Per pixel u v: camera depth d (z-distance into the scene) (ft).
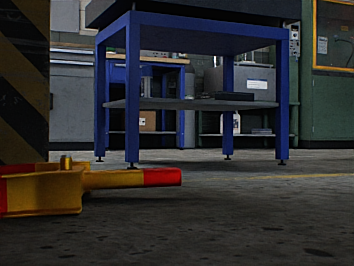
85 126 13.828
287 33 7.915
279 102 7.901
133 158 6.788
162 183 3.654
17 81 4.478
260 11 7.557
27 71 4.516
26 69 4.513
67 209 2.994
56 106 13.486
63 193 3.024
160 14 6.969
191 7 7.130
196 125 17.346
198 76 17.387
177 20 7.082
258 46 8.490
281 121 7.859
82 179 3.539
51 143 13.537
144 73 7.349
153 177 3.646
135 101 6.804
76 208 3.022
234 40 7.963
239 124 16.369
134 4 6.844
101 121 8.440
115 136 16.075
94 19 7.961
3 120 4.426
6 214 2.864
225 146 9.526
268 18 7.771
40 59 4.566
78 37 15.567
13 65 4.464
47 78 4.601
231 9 7.336
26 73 4.512
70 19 15.389
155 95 16.683
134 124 6.796
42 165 3.887
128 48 6.797
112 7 7.162
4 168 3.916
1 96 4.419
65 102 13.591
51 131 13.426
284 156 7.881
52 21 15.152
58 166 3.874
